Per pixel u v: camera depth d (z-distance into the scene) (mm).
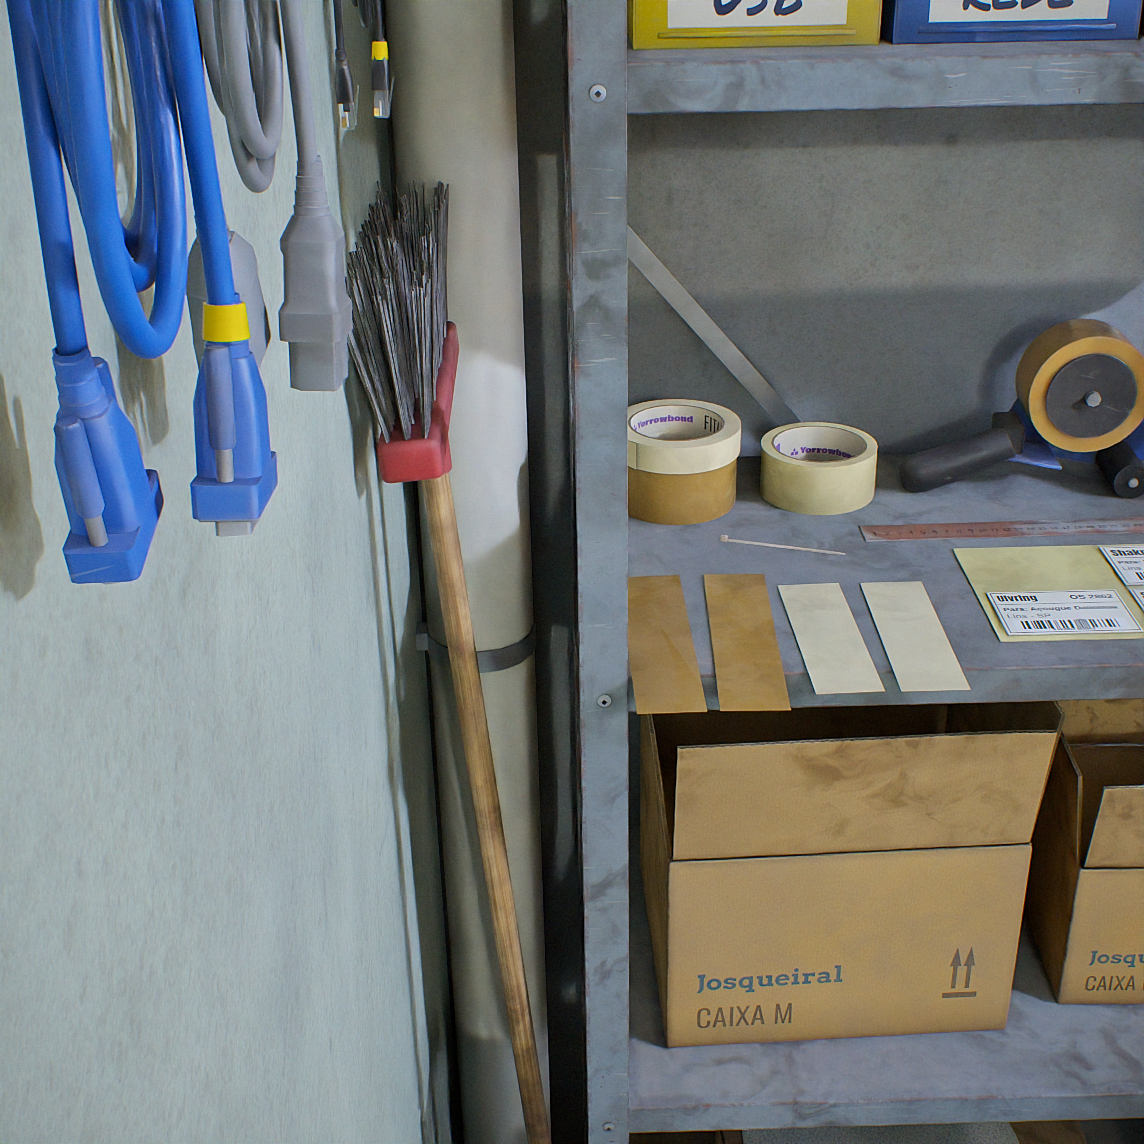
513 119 1258
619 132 935
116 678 483
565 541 1516
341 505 993
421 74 1207
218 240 352
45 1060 409
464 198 1249
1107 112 1338
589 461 1033
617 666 1107
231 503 361
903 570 1253
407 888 1344
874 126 1339
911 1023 1373
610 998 1250
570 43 910
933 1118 1326
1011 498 1369
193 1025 570
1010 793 1252
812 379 1445
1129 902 1355
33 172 314
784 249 1387
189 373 589
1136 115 1340
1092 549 1278
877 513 1346
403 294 1099
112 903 473
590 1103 1303
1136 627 1162
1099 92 935
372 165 1214
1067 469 1421
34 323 415
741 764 1214
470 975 1632
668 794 1544
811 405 1457
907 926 1323
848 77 927
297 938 793
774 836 1266
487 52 1207
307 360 503
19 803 394
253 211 724
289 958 769
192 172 344
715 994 1344
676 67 922
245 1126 656
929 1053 1362
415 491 1488
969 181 1363
